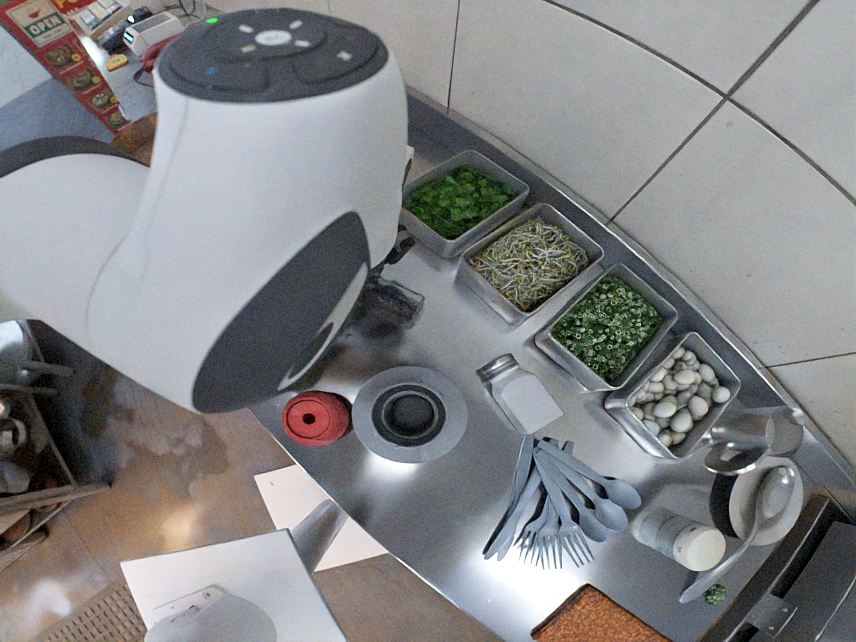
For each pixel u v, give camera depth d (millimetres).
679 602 314
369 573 1008
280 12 82
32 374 979
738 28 162
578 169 394
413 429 377
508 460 374
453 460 371
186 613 364
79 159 101
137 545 953
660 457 381
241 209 88
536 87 338
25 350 997
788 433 323
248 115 73
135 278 87
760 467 364
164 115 73
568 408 397
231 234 89
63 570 869
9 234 83
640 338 397
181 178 79
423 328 420
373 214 154
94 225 89
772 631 284
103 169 102
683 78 221
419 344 414
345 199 119
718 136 237
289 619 400
